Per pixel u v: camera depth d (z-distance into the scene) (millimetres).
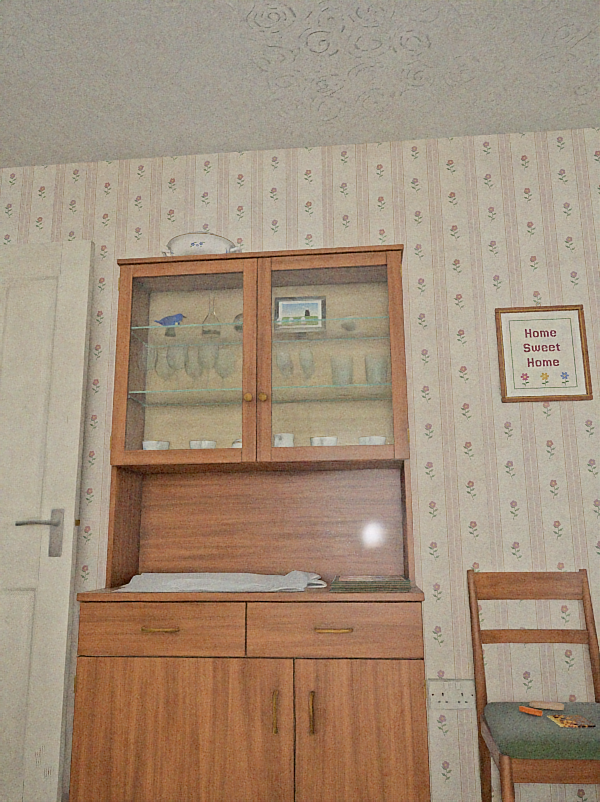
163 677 1760
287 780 1676
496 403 2259
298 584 1920
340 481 2229
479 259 2372
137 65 2093
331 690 1710
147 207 2556
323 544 2192
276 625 1758
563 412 2229
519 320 2301
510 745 1580
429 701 2057
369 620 1736
